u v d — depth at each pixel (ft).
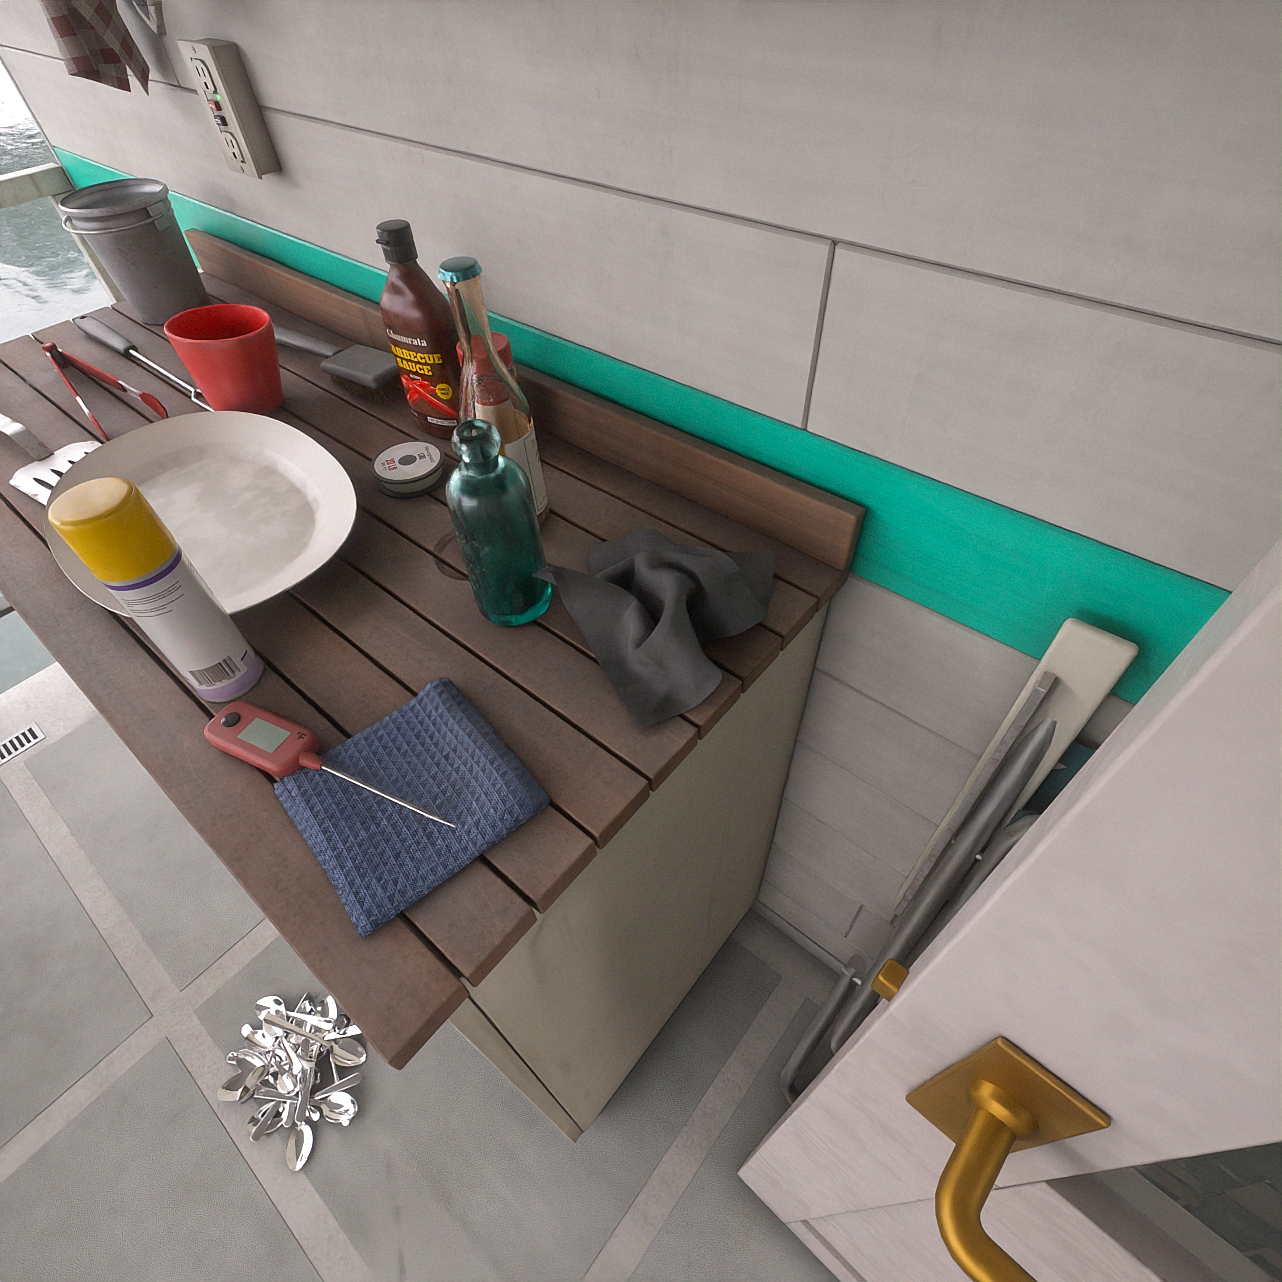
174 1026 3.929
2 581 2.097
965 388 1.519
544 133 1.831
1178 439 1.317
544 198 1.964
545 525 2.169
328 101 2.312
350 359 2.697
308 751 1.601
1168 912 0.517
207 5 2.421
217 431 2.484
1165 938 0.535
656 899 2.258
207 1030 3.905
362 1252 3.256
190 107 2.899
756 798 2.706
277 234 3.066
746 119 1.477
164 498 2.316
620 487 2.282
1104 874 0.539
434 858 1.445
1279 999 0.495
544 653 1.824
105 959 4.183
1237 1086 0.578
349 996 1.292
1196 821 0.455
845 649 2.282
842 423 1.774
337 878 1.417
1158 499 1.402
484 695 1.741
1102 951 0.593
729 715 1.920
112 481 1.413
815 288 1.604
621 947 2.205
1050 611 1.712
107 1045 3.875
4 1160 3.549
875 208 1.417
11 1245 3.324
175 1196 3.422
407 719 1.669
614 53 1.577
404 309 2.166
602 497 2.251
